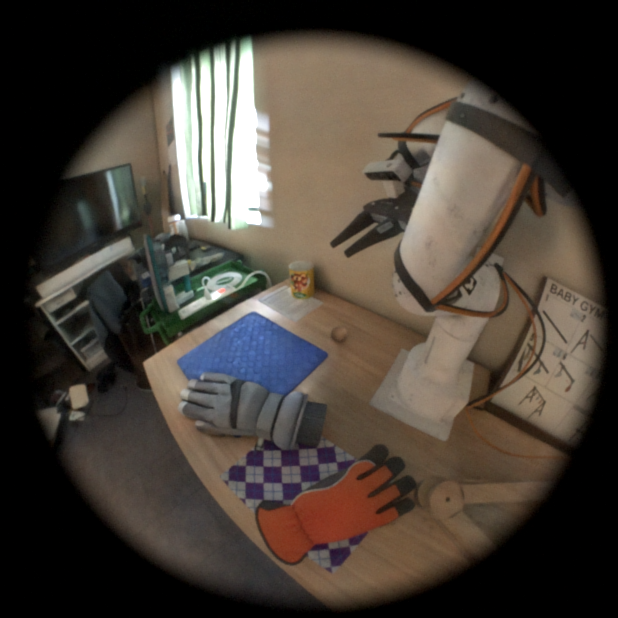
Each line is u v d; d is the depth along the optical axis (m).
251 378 0.435
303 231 0.671
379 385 0.420
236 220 0.835
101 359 1.307
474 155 0.073
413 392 0.334
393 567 0.142
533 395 0.263
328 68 0.276
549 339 0.238
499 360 0.404
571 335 0.202
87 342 1.322
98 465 0.631
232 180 0.719
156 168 1.379
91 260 0.998
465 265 0.197
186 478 0.751
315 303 0.660
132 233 1.533
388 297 0.581
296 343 0.520
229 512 0.216
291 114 0.430
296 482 0.267
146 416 1.001
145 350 1.125
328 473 0.280
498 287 0.203
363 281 0.615
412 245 0.172
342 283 0.674
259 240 0.858
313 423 0.305
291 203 0.639
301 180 0.563
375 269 0.566
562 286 0.208
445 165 0.098
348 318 0.599
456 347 0.262
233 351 0.497
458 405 0.288
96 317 0.837
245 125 0.568
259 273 0.763
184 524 0.546
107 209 1.030
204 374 0.403
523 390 0.280
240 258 0.942
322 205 0.568
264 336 0.540
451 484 0.209
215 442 0.316
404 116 0.279
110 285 0.969
